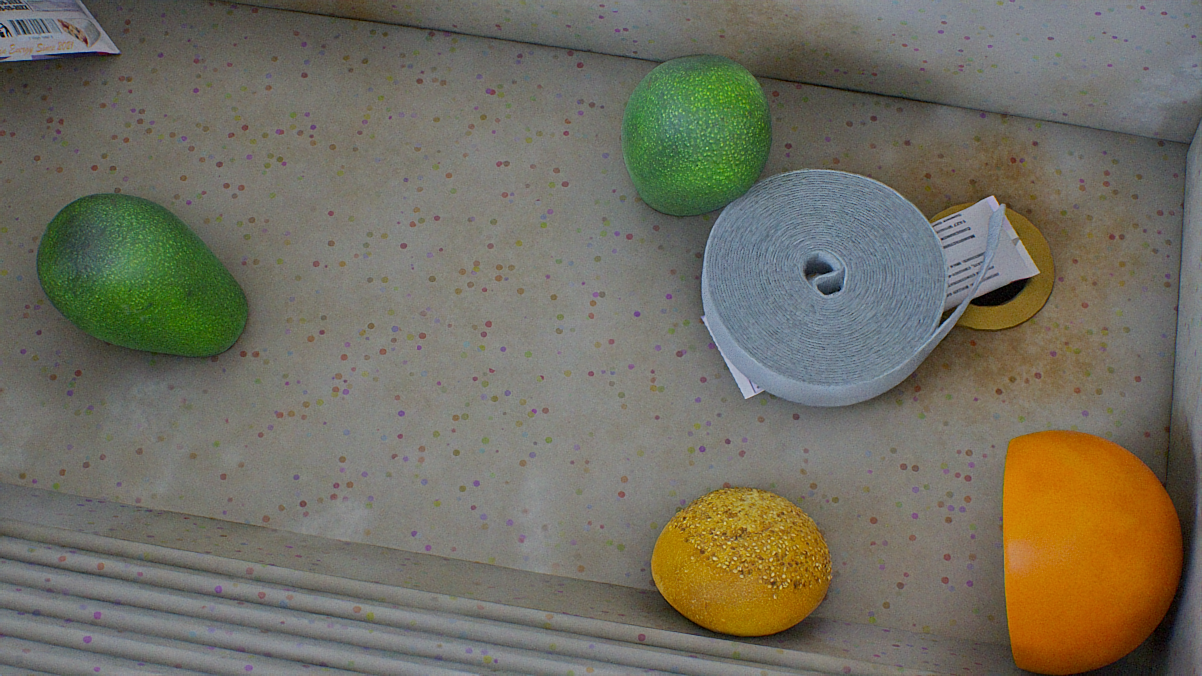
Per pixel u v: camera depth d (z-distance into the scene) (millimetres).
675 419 1035
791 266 1029
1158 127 1086
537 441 1031
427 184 1089
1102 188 1088
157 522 998
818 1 1047
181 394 1041
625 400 1040
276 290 1064
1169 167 1093
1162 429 1033
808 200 1044
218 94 1111
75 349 1051
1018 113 1097
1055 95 1078
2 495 1003
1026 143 1099
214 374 1045
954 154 1096
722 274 1028
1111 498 911
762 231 1038
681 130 997
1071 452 926
